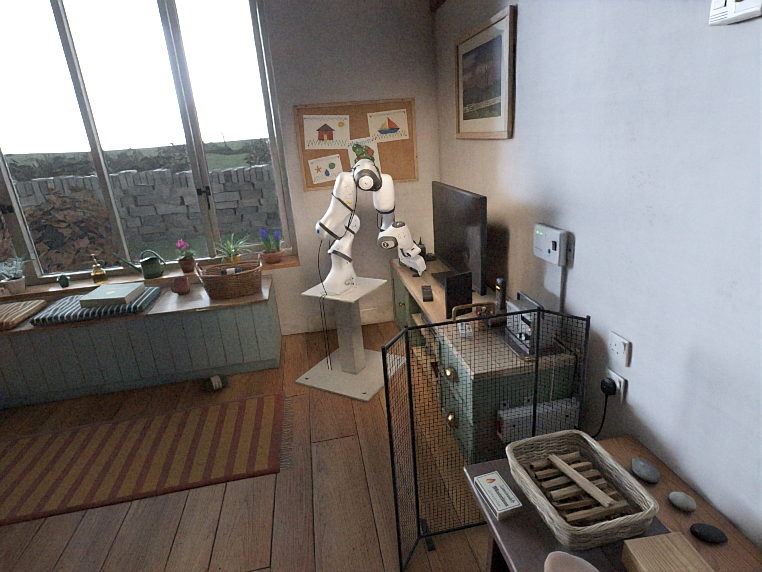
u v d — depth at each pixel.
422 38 2.703
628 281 1.297
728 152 0.944
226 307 2.507
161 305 2.533
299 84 2.659
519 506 1.064
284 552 1.483
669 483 1.178
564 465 1.132
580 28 1.368
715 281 1.014
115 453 2.024
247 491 1.753
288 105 2.683
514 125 1.862
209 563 1.469
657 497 1.138
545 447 1.228
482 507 1.103
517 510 1.066
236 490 1.763
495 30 1.894
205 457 1.955
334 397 2.340
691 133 1.028
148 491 1.785
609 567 0.928
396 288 2.794
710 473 1.095
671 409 1.196
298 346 2.945
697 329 1.080
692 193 1.045
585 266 1.496
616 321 1.373
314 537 1.539
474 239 1.982
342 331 2.466
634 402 1.339
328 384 2.443
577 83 1.415
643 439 1.320
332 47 2.629
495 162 2.094
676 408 1.178
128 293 2.478
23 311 2.465
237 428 2.137
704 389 1.081
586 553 0.961
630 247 1.272
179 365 2.561
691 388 1.120
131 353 2.488
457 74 2.372
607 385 1.403
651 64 1.116
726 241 0.975
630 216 1.256
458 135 2.460
